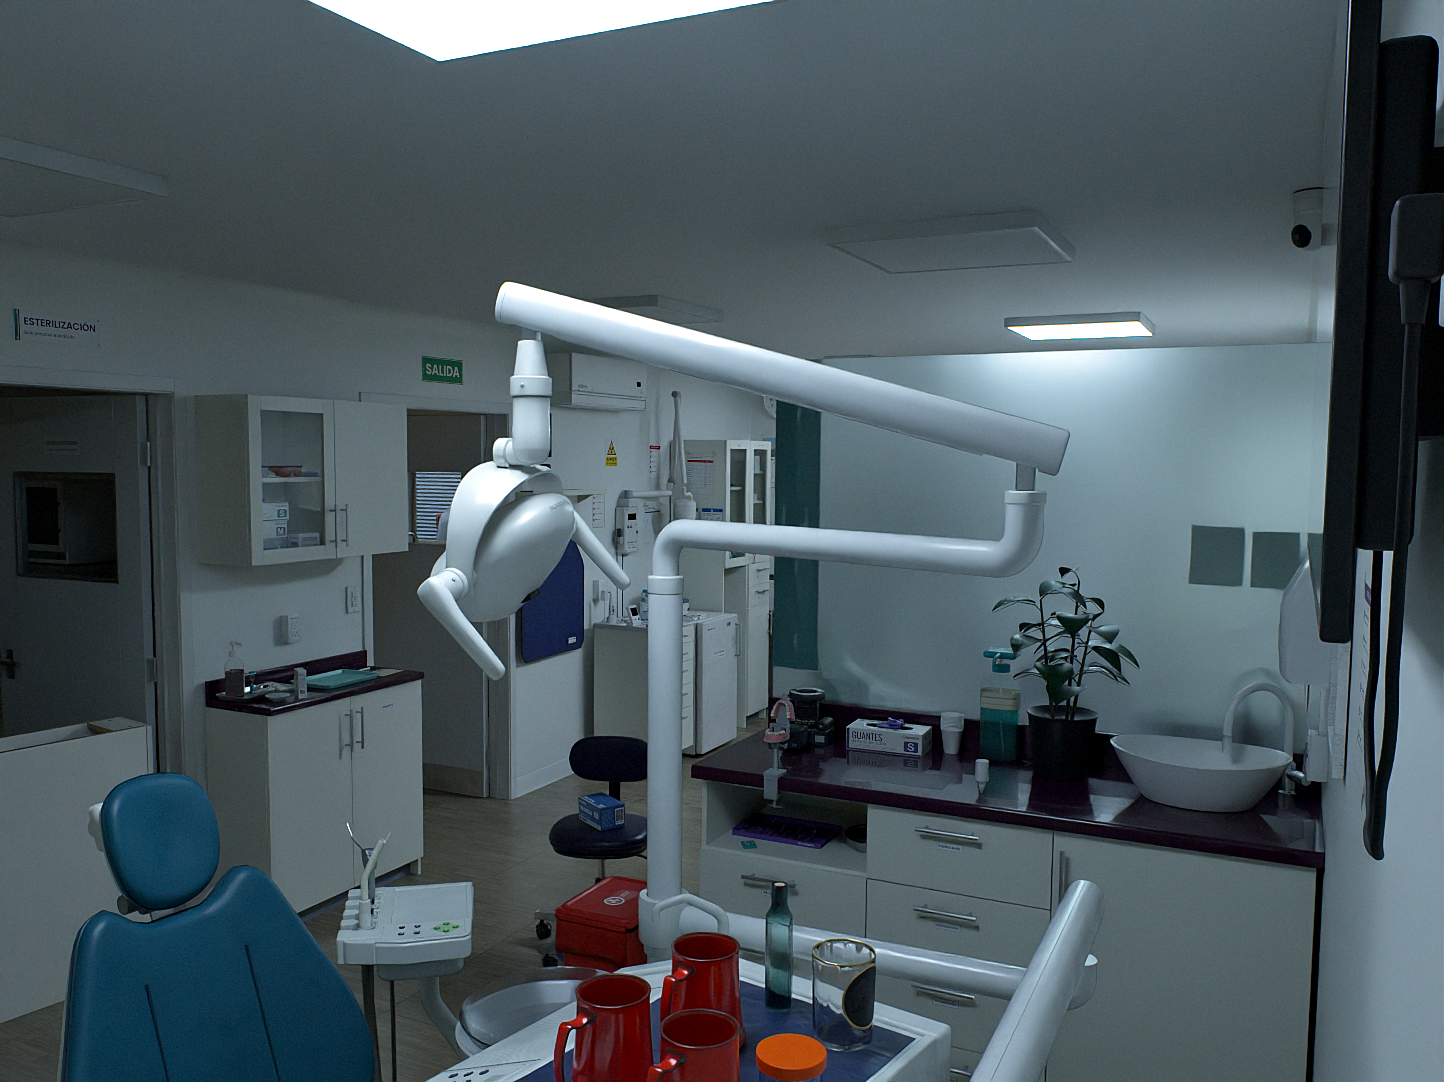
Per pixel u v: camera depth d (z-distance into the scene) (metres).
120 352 4.038
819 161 2.571
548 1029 1.423
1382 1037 1.128
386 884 4.949
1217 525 3.262
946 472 3.596
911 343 6.575
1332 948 2.155
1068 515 3.442
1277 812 2.985
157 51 1.899
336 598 5.003
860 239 3.265
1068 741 3.236
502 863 5.217
